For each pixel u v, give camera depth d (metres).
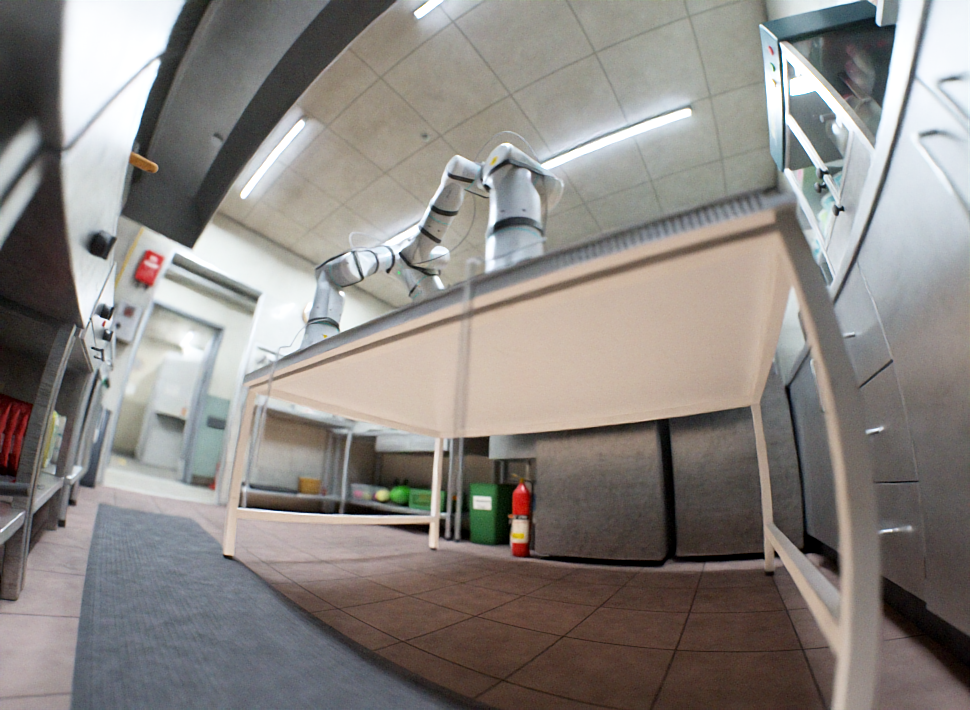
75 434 0.839
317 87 1.892
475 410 1.643
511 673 0.596
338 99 2.000
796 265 0.379
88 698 0.194
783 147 0.962
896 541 0.449
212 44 1.247
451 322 0.717
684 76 1.763
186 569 0.836
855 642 0.205
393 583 1.238
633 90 1.919
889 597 0.511
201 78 1.416
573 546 1.771
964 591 0.221
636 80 1.849
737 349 0.887
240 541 1.445
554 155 2.484
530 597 1.159
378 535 2.413
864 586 0.225
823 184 0.756
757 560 1.333
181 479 3.396
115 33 0.138
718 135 2.127
